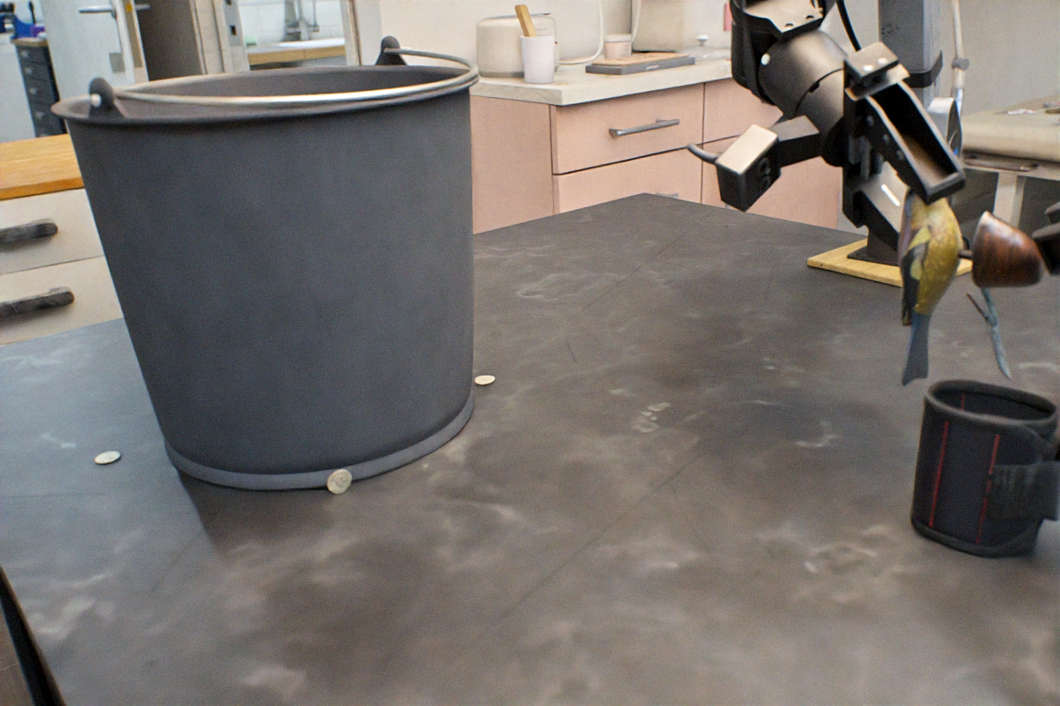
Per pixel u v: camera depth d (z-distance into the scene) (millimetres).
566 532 604
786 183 2220
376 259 620
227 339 620
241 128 560
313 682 489
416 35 2005
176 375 651
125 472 712
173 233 593
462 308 708
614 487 653
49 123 4999
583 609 532
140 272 622
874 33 2974
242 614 545
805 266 1093
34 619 550
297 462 662
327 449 661
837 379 800
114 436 771
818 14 673
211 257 595
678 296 1019
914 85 964
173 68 3014
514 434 735
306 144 571
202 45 2766
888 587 537
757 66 718
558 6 2209
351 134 581
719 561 568
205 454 676
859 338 882
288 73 814
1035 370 797
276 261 596
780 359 846
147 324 644
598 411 765
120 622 544
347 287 617
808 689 467
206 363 633
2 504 677
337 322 623
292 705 475
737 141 650
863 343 870
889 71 594
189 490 682
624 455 694
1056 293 967
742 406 761
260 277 599
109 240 634
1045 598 521
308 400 641
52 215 1658
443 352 693
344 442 663
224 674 499
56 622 547
